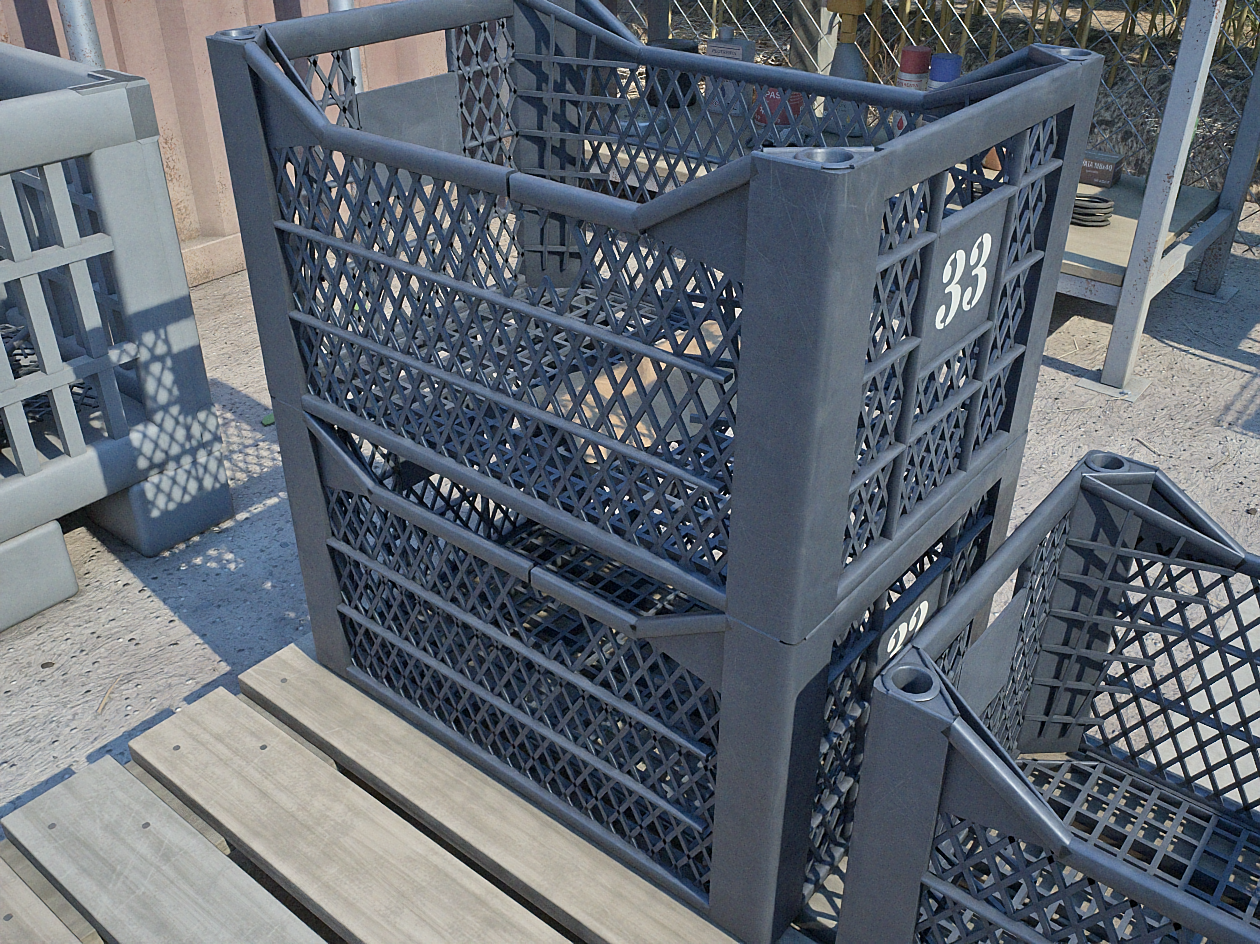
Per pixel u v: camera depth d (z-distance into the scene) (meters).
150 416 1.470
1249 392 1.957
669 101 2.809
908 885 0.720
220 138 2.294
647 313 1.119
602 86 1.065
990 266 0.759
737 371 0.649
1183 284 2.366
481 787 0.999
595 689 0.856
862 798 0.714
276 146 0.841
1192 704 1.298
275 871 0.928
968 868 0.692
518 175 0.691
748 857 0.814
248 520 1.612
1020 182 0.738
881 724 0.678
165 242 1.394
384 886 0.909
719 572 0.727
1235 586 1.490
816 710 0.762
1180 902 0.595
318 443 0.975
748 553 0.691
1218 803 0.957
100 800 0.985
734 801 0.798
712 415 0.674
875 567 0.763
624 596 1.224
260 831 0.956
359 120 0.954
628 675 0.829
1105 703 1.301
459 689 0.992
